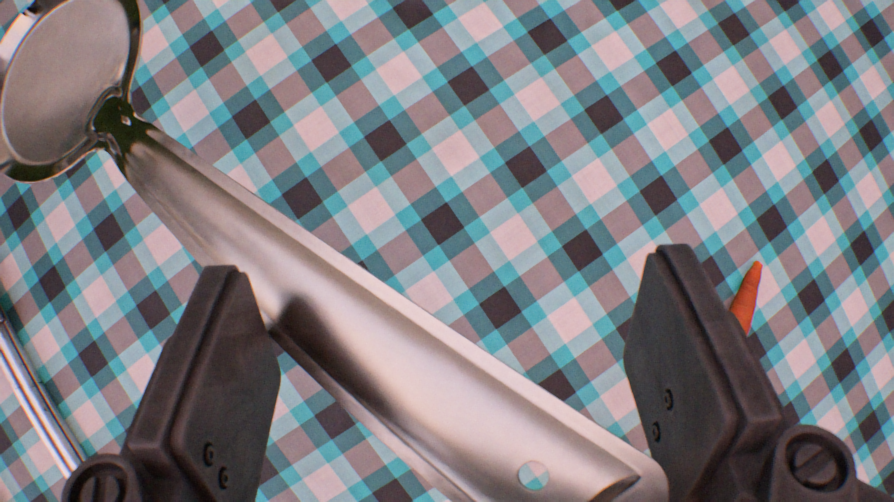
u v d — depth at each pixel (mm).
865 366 407
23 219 393
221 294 88
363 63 399
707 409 71
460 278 400
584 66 402
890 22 408
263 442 97
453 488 93
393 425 98
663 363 88
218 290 87
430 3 399
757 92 405
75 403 394
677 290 84
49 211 394
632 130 402
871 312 407
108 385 395
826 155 406
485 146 400
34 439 393
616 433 403
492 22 400
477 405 94
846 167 406
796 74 405
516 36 401
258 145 397
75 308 394
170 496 66
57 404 394
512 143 401
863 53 407
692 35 403
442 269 400
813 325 406
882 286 407
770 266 405
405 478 400
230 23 396
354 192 399
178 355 76
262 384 100
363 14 398
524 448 90
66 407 394
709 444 69
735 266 404
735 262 404
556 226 401
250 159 397
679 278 85
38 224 393
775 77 405
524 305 401
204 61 396
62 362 394
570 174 402
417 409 96
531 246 401
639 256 403
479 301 400
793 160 405
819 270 406
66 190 394
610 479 86
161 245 396
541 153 401
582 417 90
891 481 408
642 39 403
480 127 400
